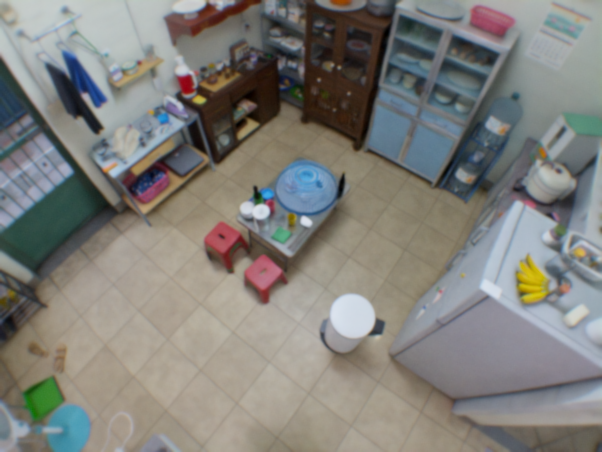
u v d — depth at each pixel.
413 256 3.043
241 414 2.294
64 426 2.075
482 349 1.534
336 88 3.285
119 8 2.104
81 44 1.886
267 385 2.412
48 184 3.399
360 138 3.621
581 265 1.210
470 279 1.404
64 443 2.057
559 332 1.133
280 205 2.750
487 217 2.735
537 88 2.465
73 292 2.737
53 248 2.916
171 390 2.358
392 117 3.129
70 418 2.153
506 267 1.278
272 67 3.377
